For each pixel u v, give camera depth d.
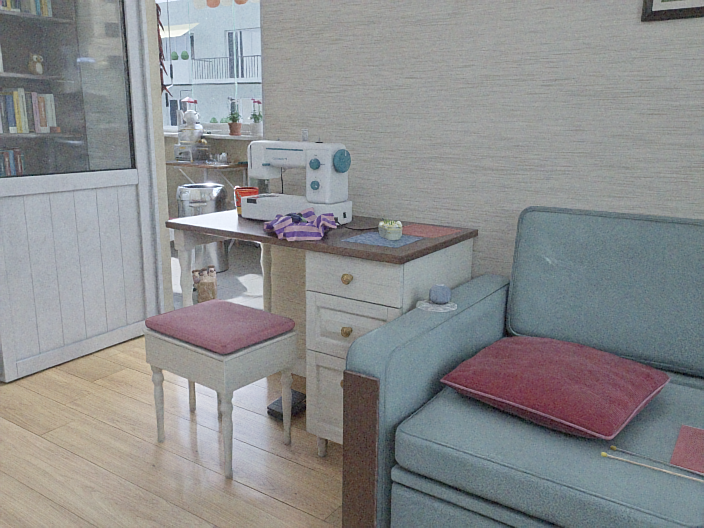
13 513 1.810
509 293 1.986
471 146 2.143
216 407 2.468
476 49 2.073
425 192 2.274
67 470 2.026
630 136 1.859
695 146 1.771
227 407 1.922
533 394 1.368
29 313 2.719
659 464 1.255
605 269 1.809
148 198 3.235
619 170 1.893
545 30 1.940
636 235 1.756
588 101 1.907
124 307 3.144
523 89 2.010
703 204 1.786
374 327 1.846
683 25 1.737
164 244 3.407
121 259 3.091
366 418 1.451
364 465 1.480
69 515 1.800
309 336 1.993
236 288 4.186
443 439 1.360
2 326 2.609
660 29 1.769
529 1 1.952
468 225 2.202
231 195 5.608
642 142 1.844
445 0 2.103
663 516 1.116
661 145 1.818
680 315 1.690
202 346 1.922
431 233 2.069
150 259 3.226
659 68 1.787
